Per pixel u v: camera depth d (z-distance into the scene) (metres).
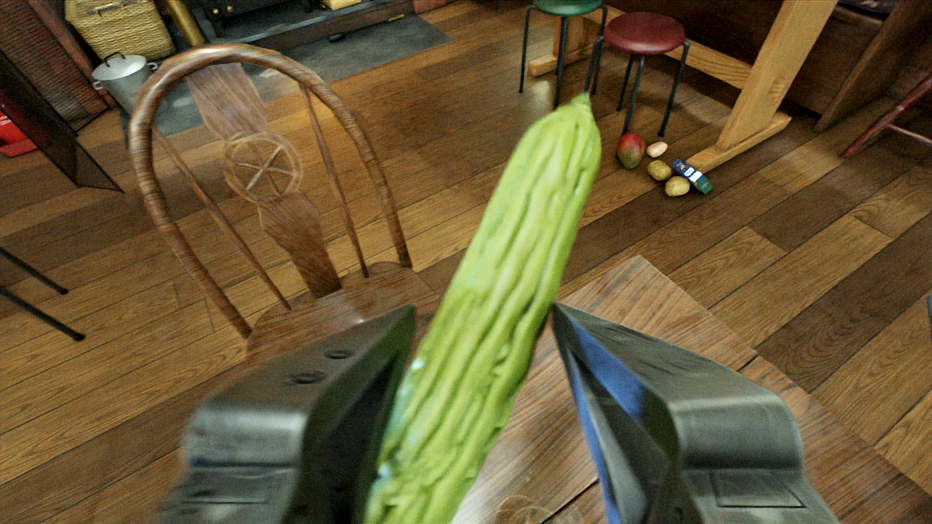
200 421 0.071
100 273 1.584
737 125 1.629
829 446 0.390
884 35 1.537
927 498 0.360
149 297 1.498
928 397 1.126
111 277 1.568
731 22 1.972
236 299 1.469
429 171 1.843
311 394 0.077
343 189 1.802
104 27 2.180
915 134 1.541
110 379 1.305
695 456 0.067
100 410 1.243
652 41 1.503
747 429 0.067
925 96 1.880
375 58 2.531
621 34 1.549
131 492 1.097
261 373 0.085
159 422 1.210
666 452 0.072
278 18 2.657
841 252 1.440
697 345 0.461
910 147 1.754
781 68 1.516
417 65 2.455
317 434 0.076
